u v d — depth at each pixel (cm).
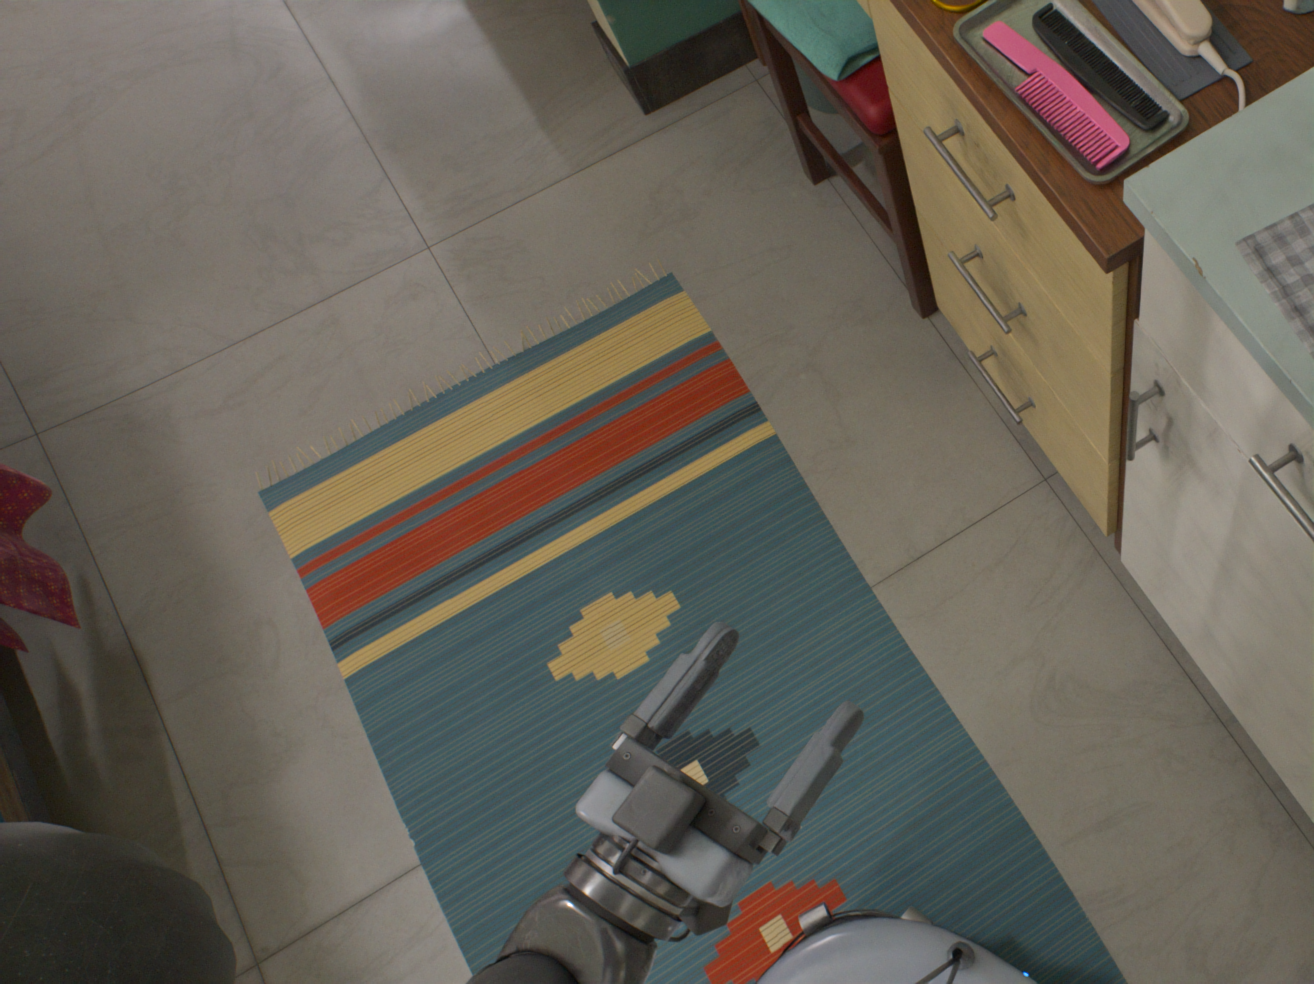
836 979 124.6
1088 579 169.2
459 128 202.3
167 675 168.8
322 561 173.9
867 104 146.0
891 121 147.2
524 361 185.2
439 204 196.8
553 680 166.1
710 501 175.3
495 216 195.6
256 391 185.0
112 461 181.3
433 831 159.2
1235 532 114.6
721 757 161.3
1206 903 152.5
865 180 196.0
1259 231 86.8
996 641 166.3
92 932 32.3
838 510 174.5
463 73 206.5
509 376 184.2
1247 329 84.1
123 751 165.1
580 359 184.8
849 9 148.4
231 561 174.8
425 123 202.9
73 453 182.0
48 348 188.7
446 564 173.1
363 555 174.0
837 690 164.1
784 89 176.3
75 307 191.3
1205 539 124.2
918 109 131.3
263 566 174.4
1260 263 85.8
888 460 177.3
